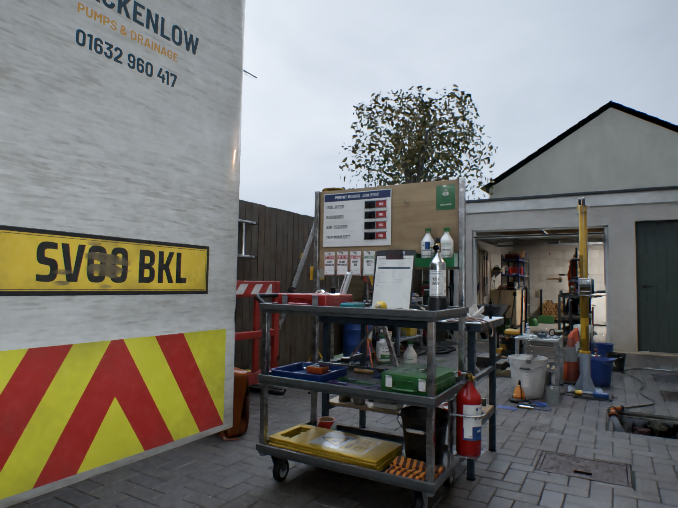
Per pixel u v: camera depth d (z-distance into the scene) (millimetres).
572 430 3284
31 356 907
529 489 2318
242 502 2137
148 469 2488
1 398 859
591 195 7806
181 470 2487
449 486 2311
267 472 2486
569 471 2553
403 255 2542
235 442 2948
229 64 1403
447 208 2448
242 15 1456
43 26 943
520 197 8337
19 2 903
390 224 2594
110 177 1062
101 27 1054
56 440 944
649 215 7398
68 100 987
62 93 976
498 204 8544
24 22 911
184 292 1234
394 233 2586
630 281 7470
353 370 2658
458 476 2473
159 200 1178
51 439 936
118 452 1064
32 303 912
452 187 2442
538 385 4190
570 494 2266
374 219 2644
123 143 1092
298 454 2225
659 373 5521
